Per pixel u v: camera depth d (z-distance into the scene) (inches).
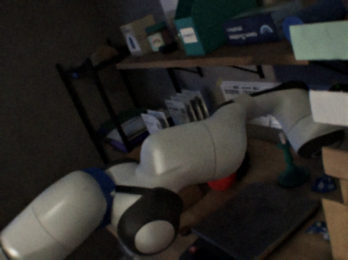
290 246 33.07
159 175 23.94
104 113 87.32
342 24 17.72
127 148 63.62
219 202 44.56
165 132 24.82
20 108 77.15
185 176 24.34
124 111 83.89
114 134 69.00
